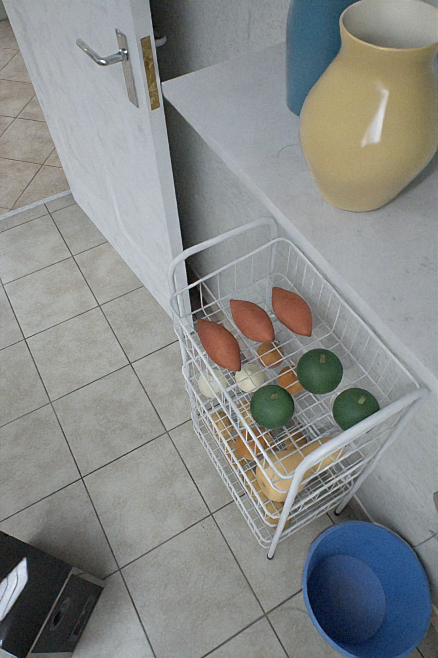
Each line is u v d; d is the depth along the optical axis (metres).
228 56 0.968
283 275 1.103
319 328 1.143
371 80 0.417
